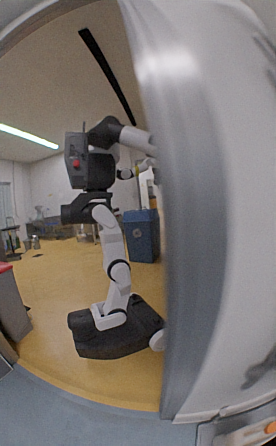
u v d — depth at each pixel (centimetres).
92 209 78.3
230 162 13.0
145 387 46.9
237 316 14.1
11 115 217.0
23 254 326.7
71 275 212.4
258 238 13.0
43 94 194.2
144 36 12.3
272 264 12.6
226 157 13.2
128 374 57.9
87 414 26.8
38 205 566.8
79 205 74.9
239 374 14.2
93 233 383.6
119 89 219.1
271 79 8.6
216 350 15.2
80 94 224.7
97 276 206.3
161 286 163.2
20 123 259.6
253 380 11.5
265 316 12.9
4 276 82.1
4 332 72.8
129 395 41.8
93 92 226.4
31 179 564.7
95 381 51.9
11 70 108.0
